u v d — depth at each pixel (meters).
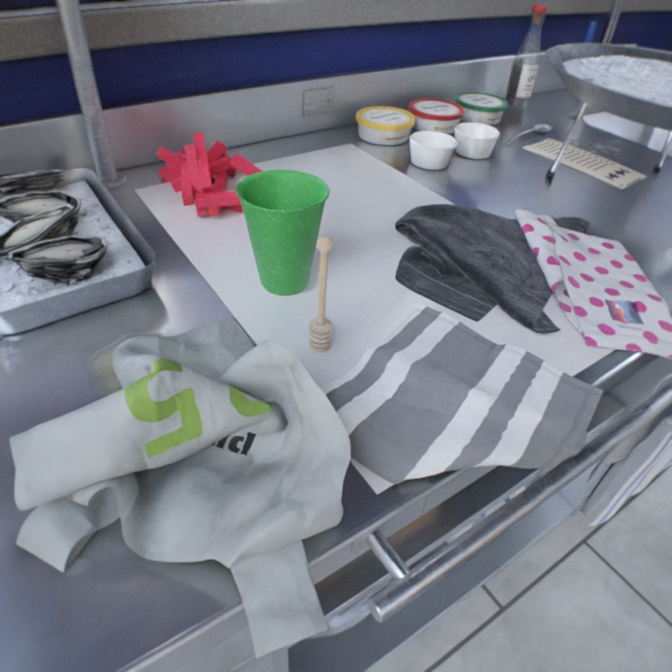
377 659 0.897
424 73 0.925
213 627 0.286
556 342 0.481
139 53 0.671
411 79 0.917
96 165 0.669
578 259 0.587
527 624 1.109
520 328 0.494
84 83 0.598
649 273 0.583
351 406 0.388
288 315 0.492
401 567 0.330
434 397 0.397
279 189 0.499
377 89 0.889
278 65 0.789
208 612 0.289
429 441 0.365
